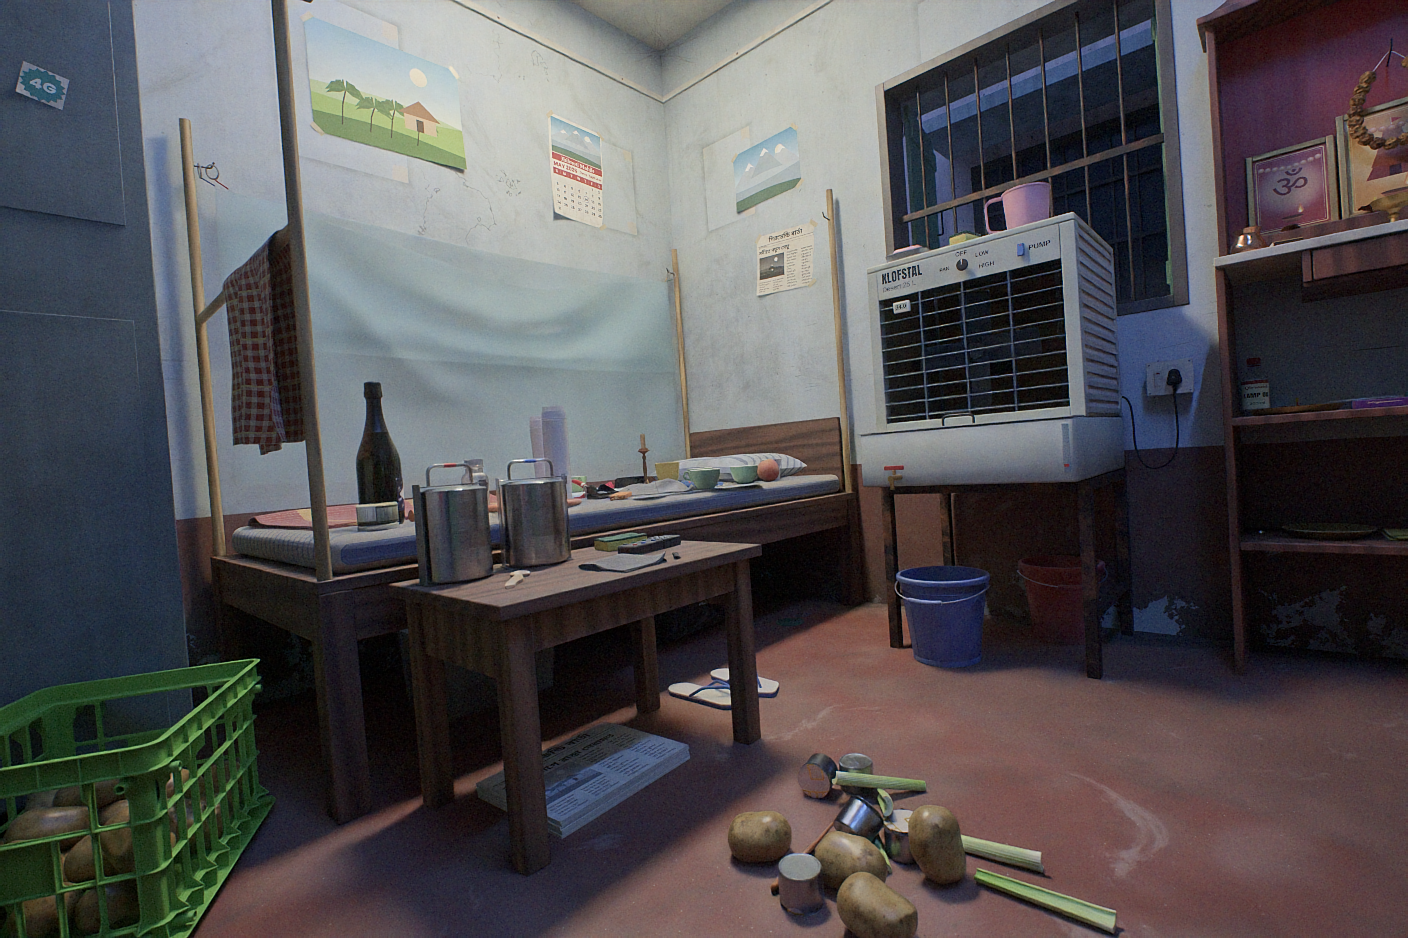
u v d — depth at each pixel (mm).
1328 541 1473
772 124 2711
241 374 1394
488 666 1023
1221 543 1793
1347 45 1549
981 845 940
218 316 1797
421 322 2221
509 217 2488
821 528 2358
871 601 2543
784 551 2813
